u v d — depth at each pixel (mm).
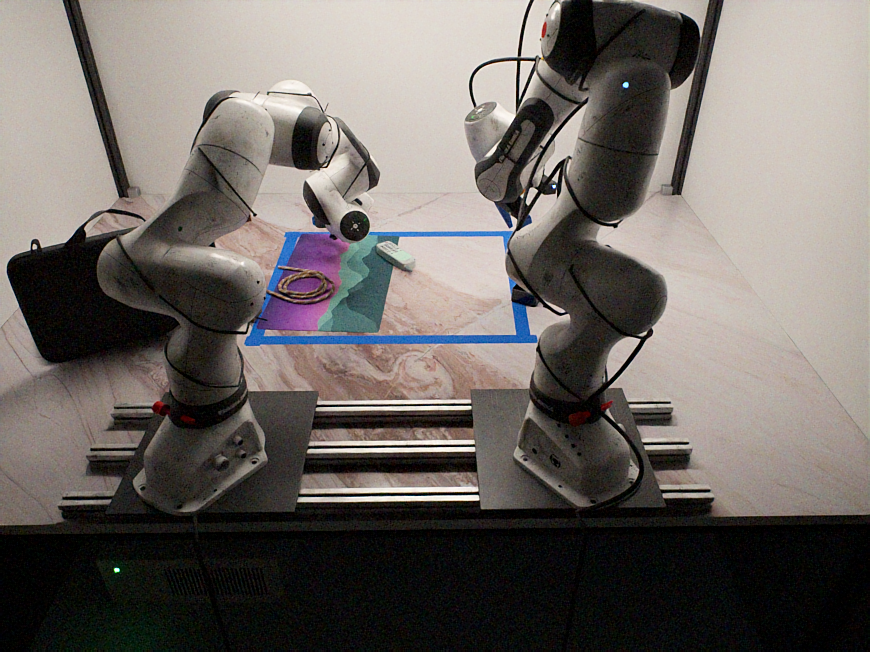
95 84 1920
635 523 1099
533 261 977
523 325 1540
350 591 1737
